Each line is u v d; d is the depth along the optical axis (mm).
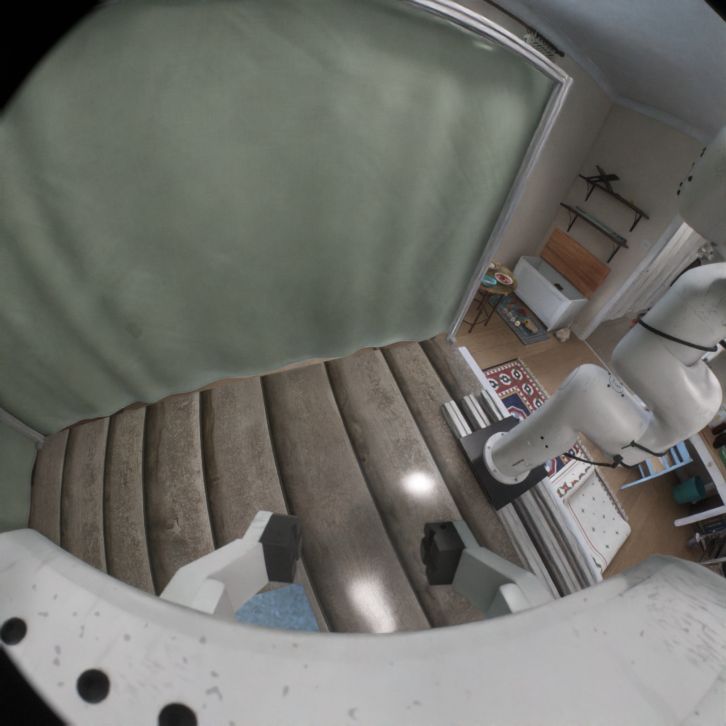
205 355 460
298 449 492
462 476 534
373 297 551
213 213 262
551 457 398
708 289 144
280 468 460
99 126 88
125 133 117
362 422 561
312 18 113
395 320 643
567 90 233
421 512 472
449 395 655
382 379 640
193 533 340
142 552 281
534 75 227
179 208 228
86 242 169
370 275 496
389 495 480
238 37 101
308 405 554
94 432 358
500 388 1780
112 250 207
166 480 375
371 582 376
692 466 1543
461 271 586
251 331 462
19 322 140
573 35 600
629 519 1347
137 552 276
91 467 317
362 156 290
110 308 258
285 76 165
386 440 548
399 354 700
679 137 888
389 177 338
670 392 204
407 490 493
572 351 2314
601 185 1697
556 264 2377
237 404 512
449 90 239
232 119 180
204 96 140
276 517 71
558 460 1523
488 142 324
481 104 266
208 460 426
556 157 1621
